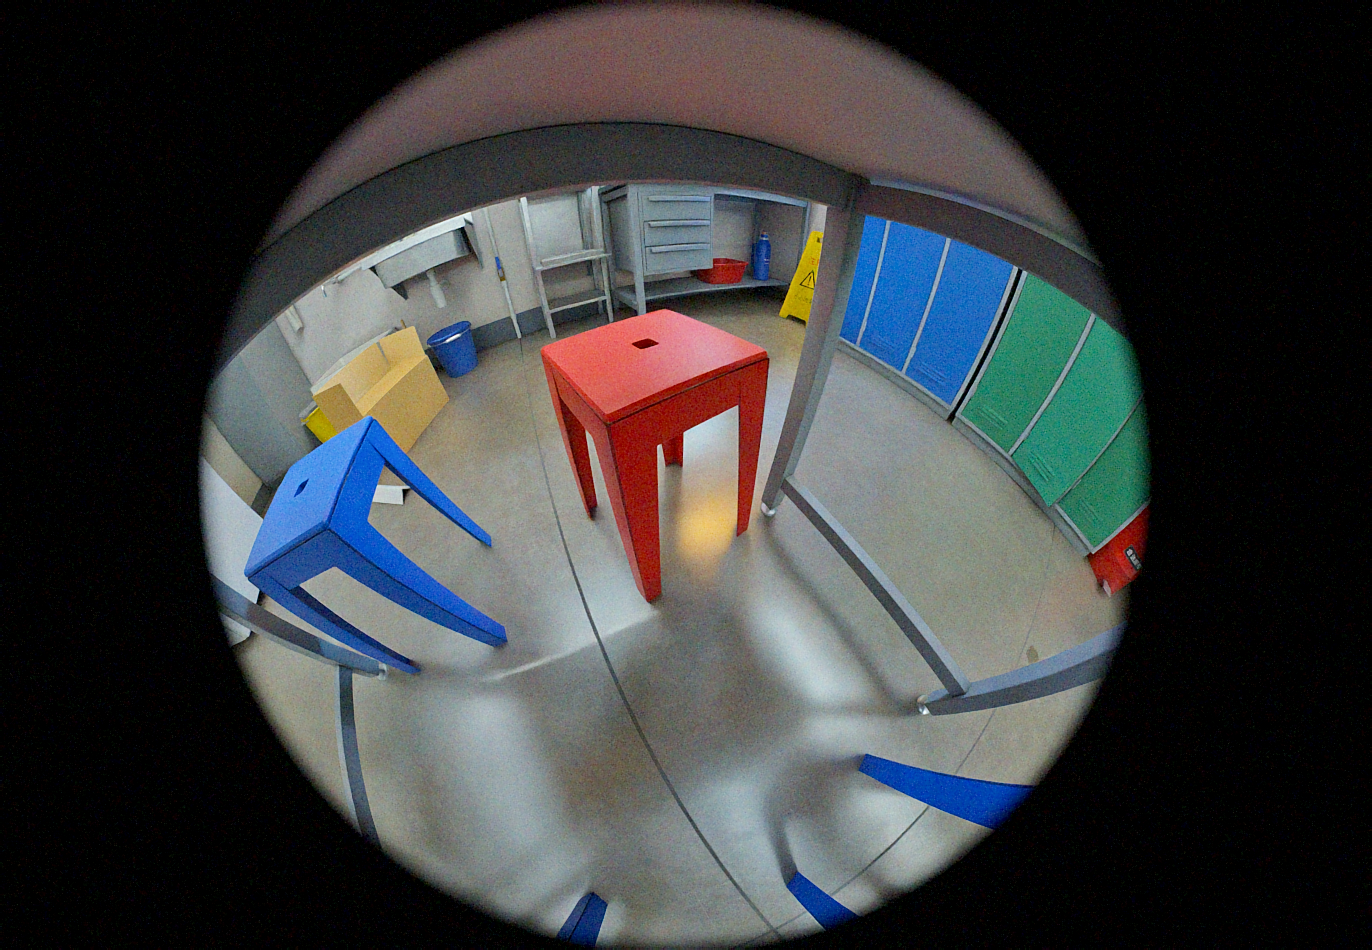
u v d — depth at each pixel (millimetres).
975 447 879
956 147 58
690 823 287
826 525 531
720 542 676
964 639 435
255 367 499
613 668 490
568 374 338
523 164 117
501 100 57
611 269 1658
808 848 225
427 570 613
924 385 1029
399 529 697
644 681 474
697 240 1330
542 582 612
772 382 1156
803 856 215
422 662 450
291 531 174
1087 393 348
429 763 299
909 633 383
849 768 321
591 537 694
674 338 398
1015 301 509
